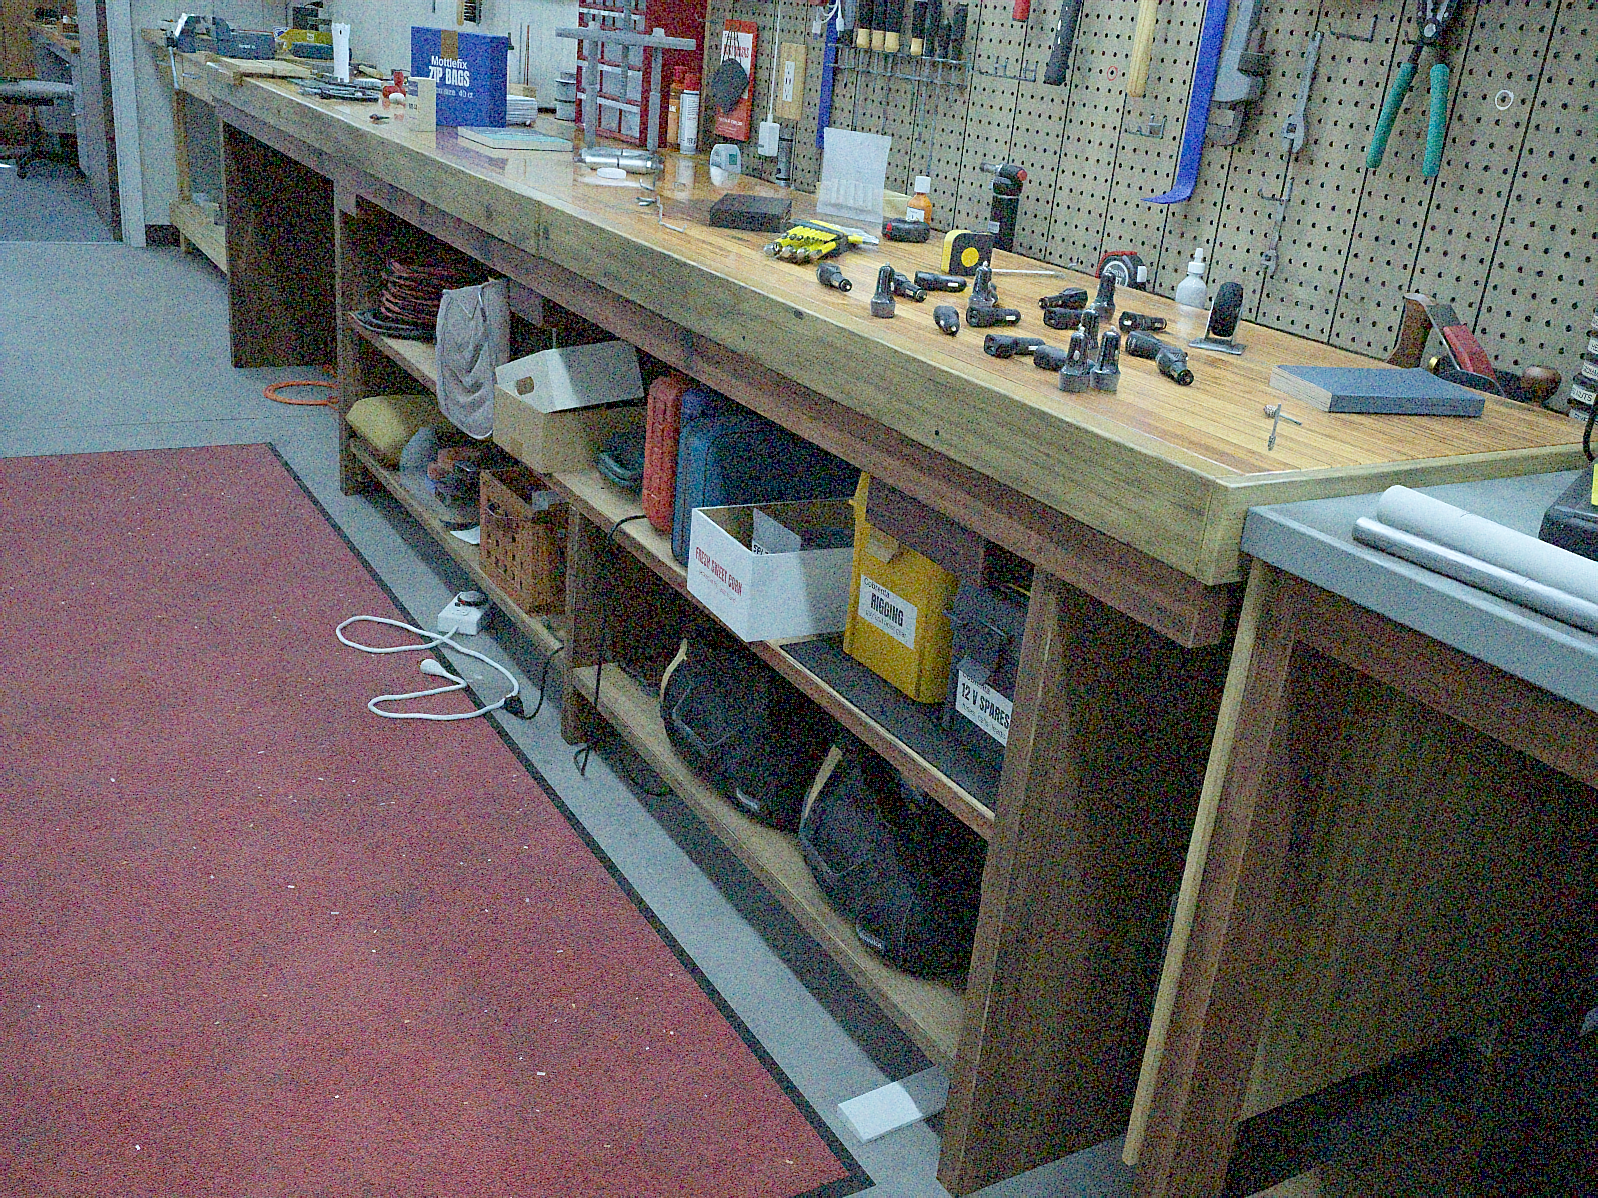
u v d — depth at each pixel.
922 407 1.548
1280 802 1.305
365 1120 1.729
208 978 1.940
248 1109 1.728
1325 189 1.924
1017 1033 1.651
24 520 3.378
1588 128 1.621
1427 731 1.453
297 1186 1.627
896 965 1.843
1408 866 1.528
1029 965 1.618
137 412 4.248
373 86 4.118
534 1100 1.786
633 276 2.110
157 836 2.237
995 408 1.445
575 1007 1.955
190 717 2.590
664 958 2.073
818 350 1.710
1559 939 1.683
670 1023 1.943
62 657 2.759
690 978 2.036
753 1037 1.939
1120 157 2.233
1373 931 1.540
